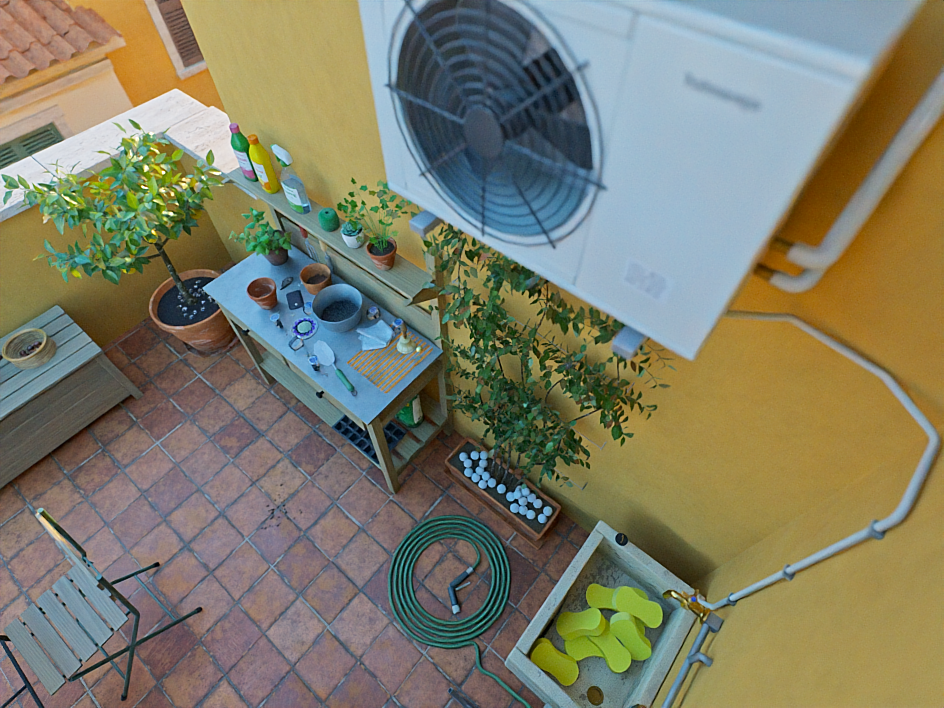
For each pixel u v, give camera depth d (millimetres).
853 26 534
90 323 3243
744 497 1650
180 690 2314
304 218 2127
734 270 728
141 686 2325
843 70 510
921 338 987
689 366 1436
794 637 1092
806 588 1185
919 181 835
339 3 1424
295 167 2217
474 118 853
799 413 1291
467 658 2372
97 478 2878
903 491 1048
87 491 2836
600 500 2350
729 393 1403
